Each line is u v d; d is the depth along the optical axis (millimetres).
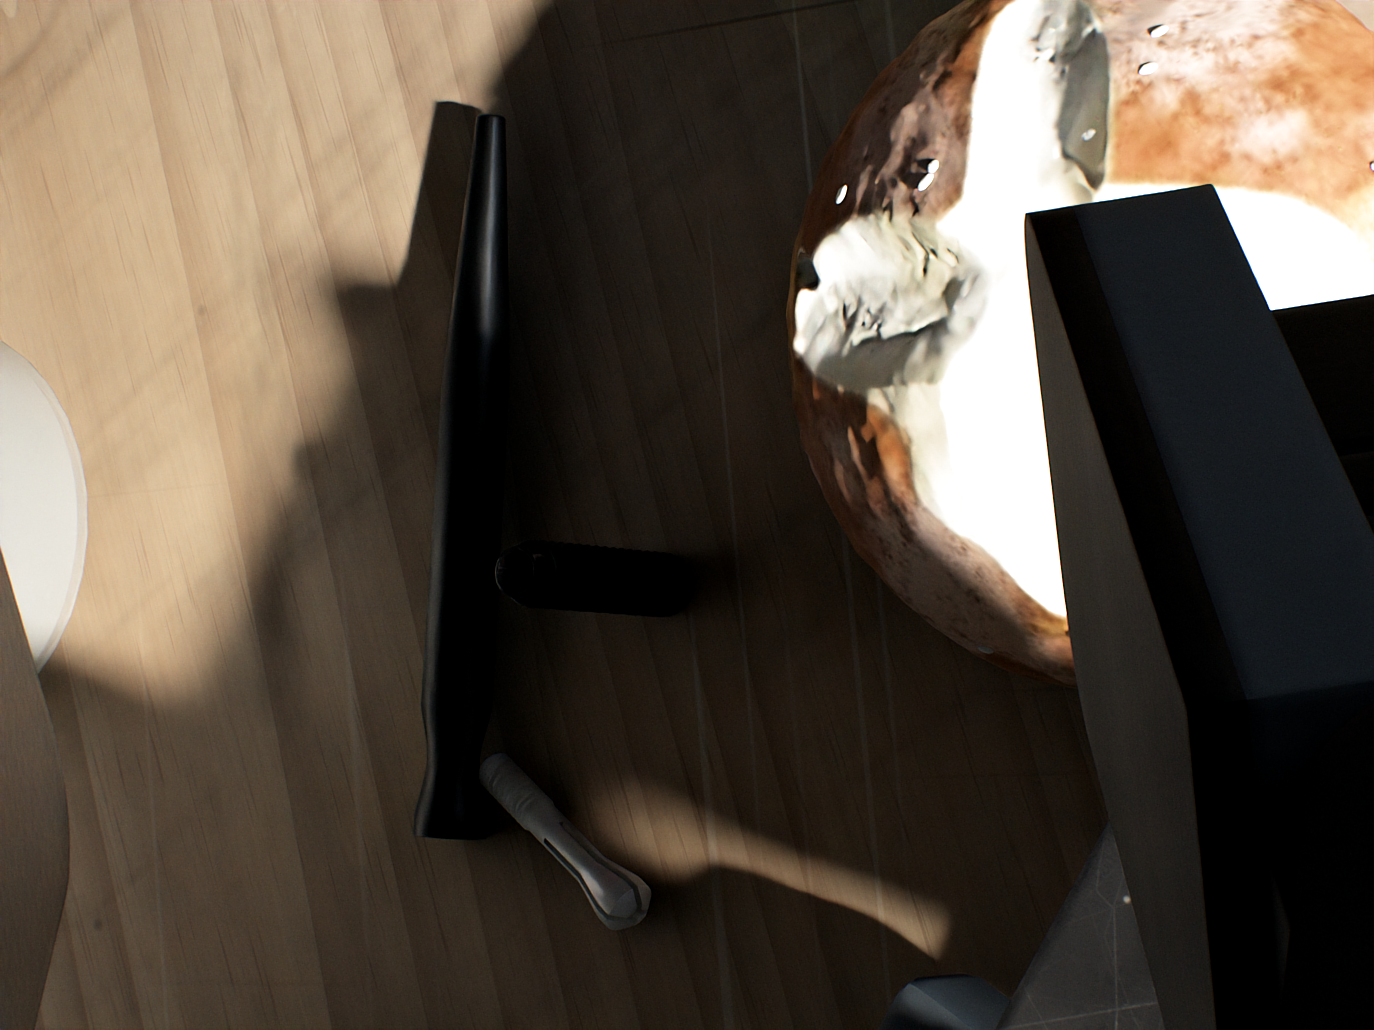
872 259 410
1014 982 451
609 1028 489
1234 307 106
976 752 456
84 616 556
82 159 563
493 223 502
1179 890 96
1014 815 452
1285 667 86
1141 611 94
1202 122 383
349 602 523
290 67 537
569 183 503
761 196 483
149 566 548
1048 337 114
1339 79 386
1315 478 95
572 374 500
